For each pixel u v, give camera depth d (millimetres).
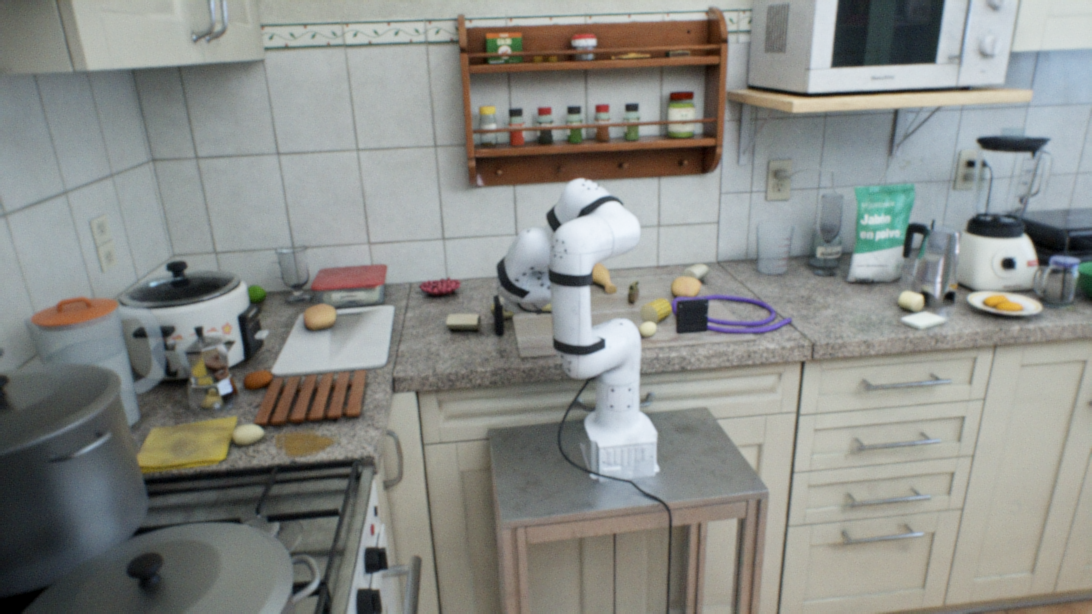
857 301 1737
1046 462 1750
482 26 1785
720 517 1270
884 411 1636
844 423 1635
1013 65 1981
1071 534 1829
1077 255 1874
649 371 1490
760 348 1501
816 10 1506
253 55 1662
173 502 1083
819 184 2036
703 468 1334
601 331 1242
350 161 1877
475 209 1957
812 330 1576
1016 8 1551
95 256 1515
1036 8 1613
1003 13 1551
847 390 1614
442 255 1991
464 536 1625
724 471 1322
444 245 1983
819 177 2030
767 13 1740
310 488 1105
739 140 1966
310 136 1844
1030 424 1705
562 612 1732
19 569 834
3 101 1249
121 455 922
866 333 1550
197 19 1321
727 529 1702
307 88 1804
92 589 667
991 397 1655
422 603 1630
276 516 979
